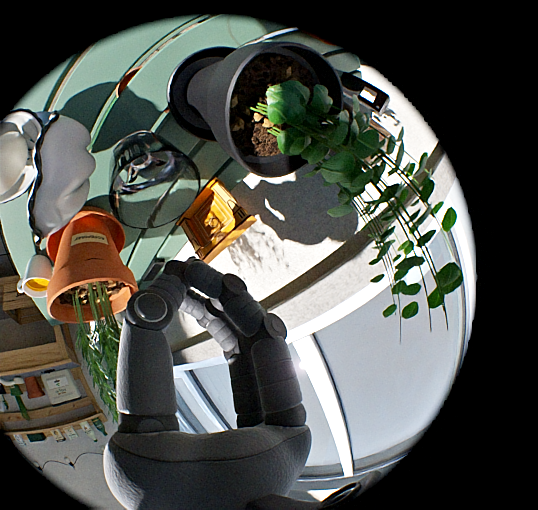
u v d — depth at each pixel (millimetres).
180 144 140
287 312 213
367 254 130
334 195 170
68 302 139
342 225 172
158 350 62
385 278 172
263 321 91
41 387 359
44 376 370
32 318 538
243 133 78
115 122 74
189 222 279
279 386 63
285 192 222
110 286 167
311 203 198
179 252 408
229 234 215
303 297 196
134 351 56
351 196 59
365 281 135
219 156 182
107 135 82
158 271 387
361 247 148
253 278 283
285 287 246
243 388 85
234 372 97
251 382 86
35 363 290
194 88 57
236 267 304
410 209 65
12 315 343
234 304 99
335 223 179
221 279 104
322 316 271
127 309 69
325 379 258
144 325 67
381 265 117
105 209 165
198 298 123
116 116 68
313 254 210
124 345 59
